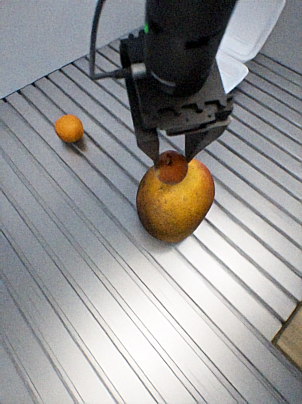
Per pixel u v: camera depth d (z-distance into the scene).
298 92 0.597
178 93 0.195
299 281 0.394
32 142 0.532
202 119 0.204
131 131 0.556
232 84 0.570
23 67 0.582
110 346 0.354
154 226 0.362
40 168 0.515
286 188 0.475
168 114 0.204
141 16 0.714
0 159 0.511
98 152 0.518
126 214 0.451
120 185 0.480
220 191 0.472
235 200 0.462
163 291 0.389
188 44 0.154
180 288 0.400
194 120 0.203
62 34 0.594
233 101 0.593
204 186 0.359
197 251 0.418
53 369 0.342
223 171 0.493
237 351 0.360
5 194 0.486
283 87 0.606
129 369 0.341
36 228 0.440
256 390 0.329
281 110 0.570
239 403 0.324
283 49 0.624
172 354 0.349
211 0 0.125
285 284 0.392
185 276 0.399
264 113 0.566
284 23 0.588
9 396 0.328
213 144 0.525
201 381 0.334
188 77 0.178
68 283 0.395
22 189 0.477
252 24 0.569
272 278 0.400
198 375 0.338
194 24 0.137
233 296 0.384
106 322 0.369
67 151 0.520
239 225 0.452
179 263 0.409
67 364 0.345
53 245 0.425
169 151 0.295
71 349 0.353
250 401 0.324
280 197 0.465
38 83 0.620
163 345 0.354
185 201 0.345
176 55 0.159
